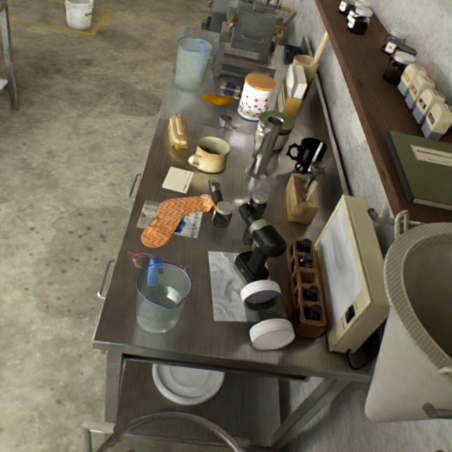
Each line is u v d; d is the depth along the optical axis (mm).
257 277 1144
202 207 1379
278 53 2422
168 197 1391
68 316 1979
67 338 1901
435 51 1089
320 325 1060
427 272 609
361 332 1012
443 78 1034
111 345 999
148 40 4304
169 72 3893
